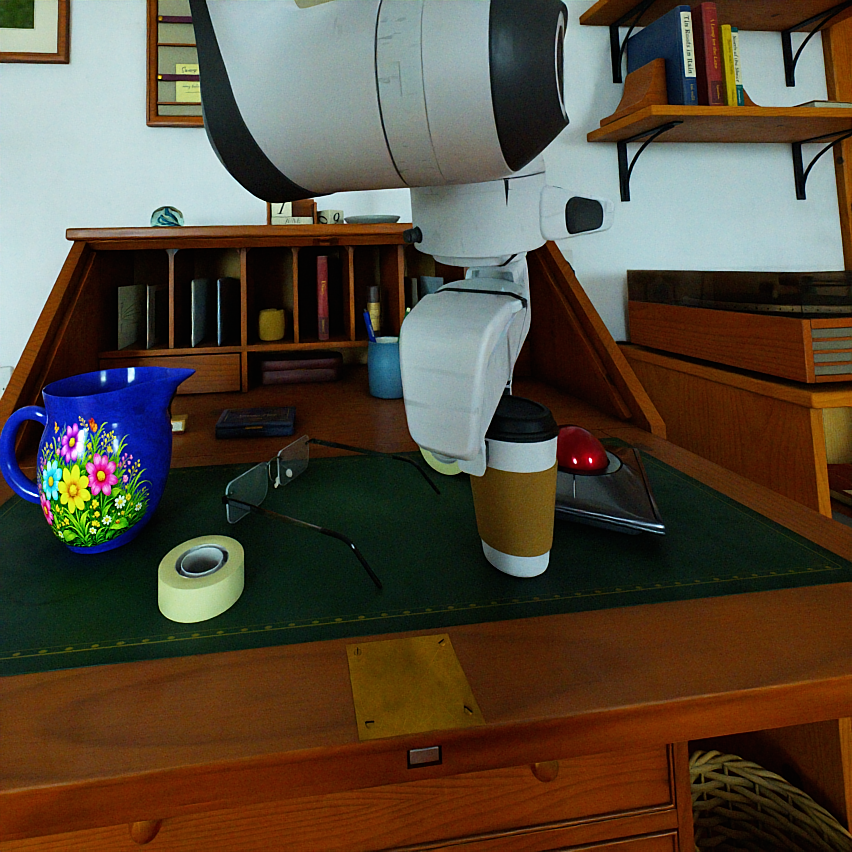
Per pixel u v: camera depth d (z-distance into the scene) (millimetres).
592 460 389
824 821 584
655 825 518
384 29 182
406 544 343
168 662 247
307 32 201
